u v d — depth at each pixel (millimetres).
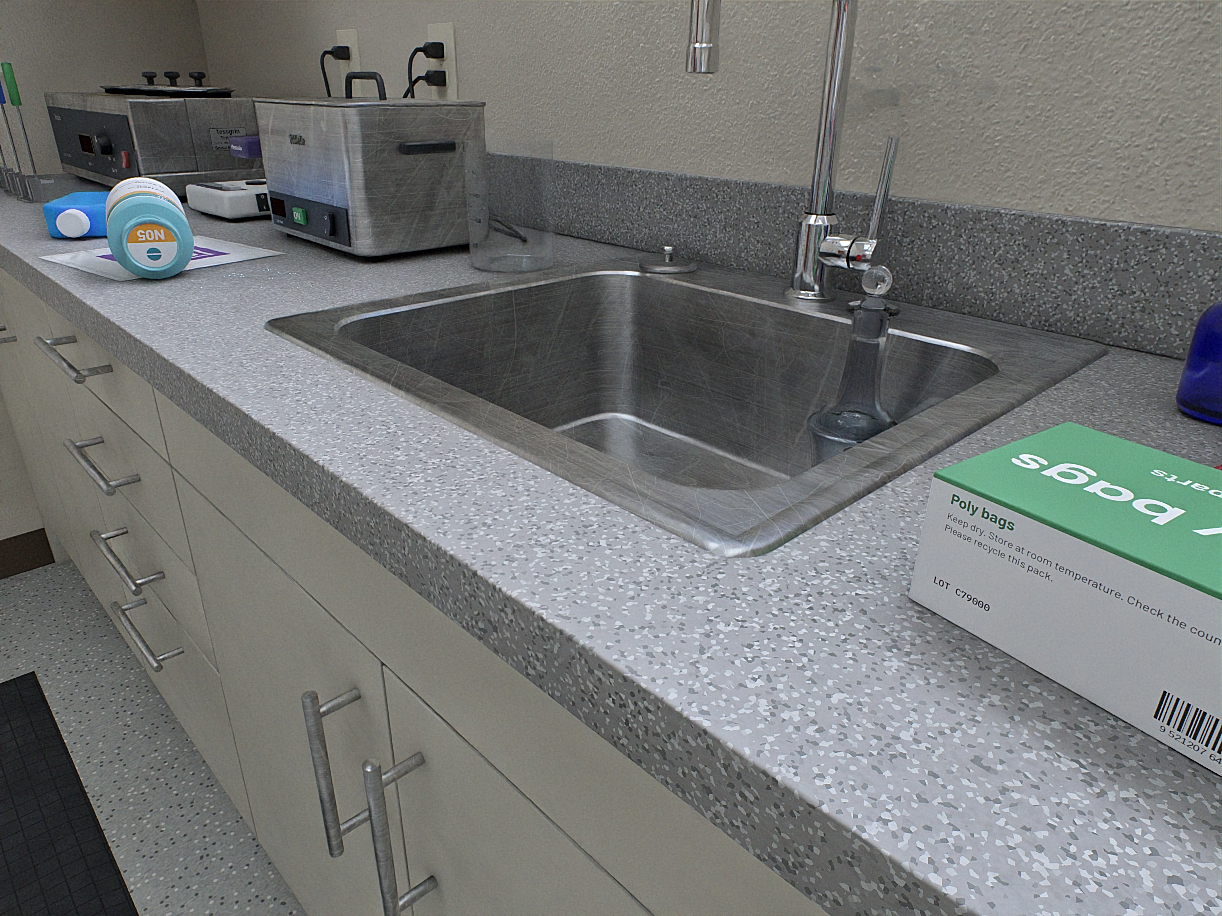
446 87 1277
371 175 923
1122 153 664
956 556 324
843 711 285
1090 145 679
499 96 1202
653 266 930
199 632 1021
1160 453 342
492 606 362
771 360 824
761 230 915
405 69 1354
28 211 1298
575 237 1145
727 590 352
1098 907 218
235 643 899
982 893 221
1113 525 285
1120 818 245
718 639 321
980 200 754
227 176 1434
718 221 955
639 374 963
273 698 846
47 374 1312
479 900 583
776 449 843
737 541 382
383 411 537
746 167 928
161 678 1340
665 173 993
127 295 811
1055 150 698
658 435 940
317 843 884
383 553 433
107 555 1115
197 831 1320
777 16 849
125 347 718
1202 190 633
